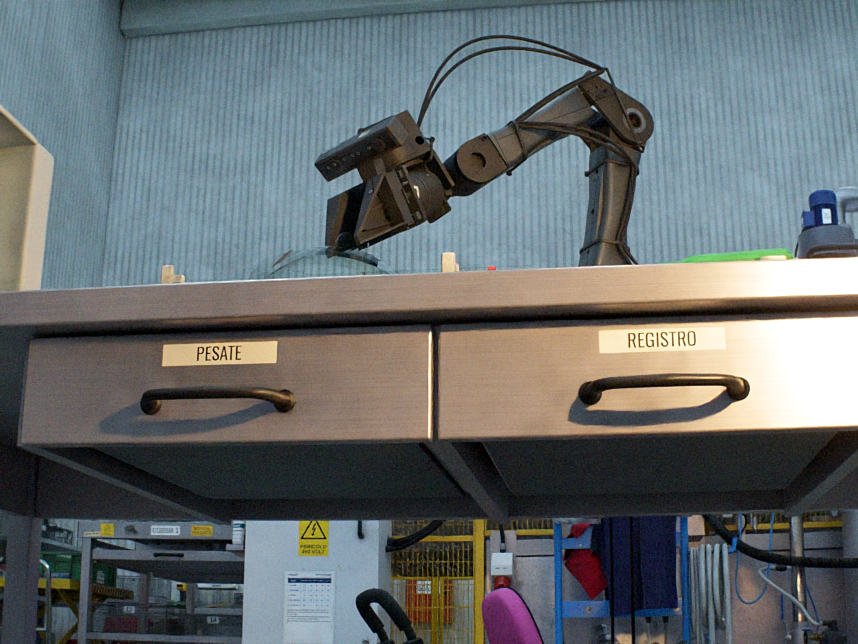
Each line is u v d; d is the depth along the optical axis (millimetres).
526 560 5261
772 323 1044
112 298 1112
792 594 4818
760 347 1040
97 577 6457
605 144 1598
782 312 1046
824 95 9434
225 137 10121
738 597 4784
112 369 1126
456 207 9647
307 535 5118
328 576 5056
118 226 10060
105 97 10097
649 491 1477
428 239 9606
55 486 1806
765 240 9194
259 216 9885
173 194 10061
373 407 1078
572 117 1631
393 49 10109
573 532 4595
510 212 9560
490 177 1561
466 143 1560
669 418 1036
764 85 9533
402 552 5369
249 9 10241
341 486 1447
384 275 1078
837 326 1034
